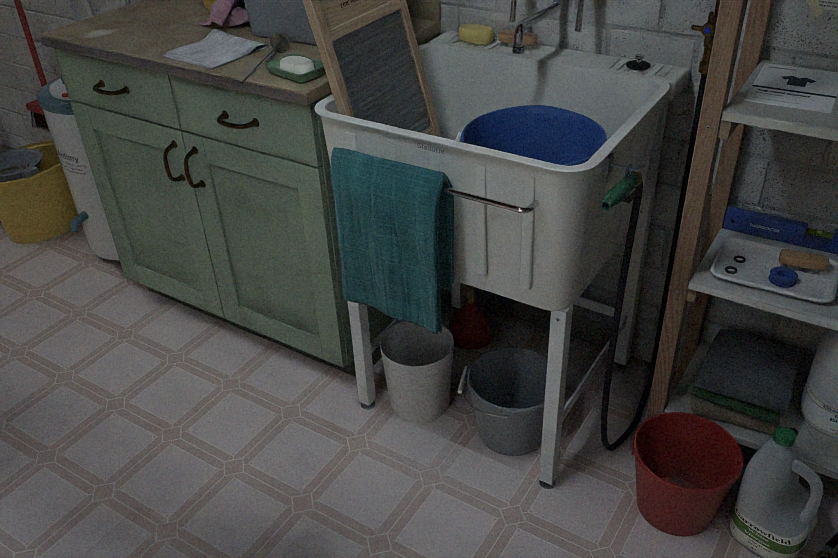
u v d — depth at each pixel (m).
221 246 2.120
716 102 1.424
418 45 1.963
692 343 2.047
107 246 2.666
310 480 1.910
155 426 2.081
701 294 1.957
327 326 2.045
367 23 1.688
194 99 1.868
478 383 1.993
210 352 2.324
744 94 1.483
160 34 1.996
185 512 1.845
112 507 1.866
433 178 1.447
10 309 2.542
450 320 2.335
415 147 1.507
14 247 2.858
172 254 2.292
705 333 2.059
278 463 1.958
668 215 1.942
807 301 1.571
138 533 1.801
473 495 1.853
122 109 2.045
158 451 2.007
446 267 1.592
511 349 1.998
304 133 1.724
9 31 3.097
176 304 2.529
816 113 1.400
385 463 1.945
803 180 1.720
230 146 1.885
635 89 1.699
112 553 1.760
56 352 2.352
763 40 1.590
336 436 2.026
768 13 1.551
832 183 1.690
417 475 1.909
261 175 1.877
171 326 2.435
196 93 1.852
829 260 1.656
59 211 2.875
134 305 2.533
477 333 2.267
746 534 1.680
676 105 1.787
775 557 1.652
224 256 2.137
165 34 1.994
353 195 1.556
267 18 1.892
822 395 1.732
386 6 1.736
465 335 2.270
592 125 1.623
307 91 1.639
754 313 1.950
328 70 1.614
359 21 1.667
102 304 2.545
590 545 1.728
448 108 1.985
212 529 1.802
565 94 1.794
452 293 2.404
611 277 2.130
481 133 1.677
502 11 1.908
